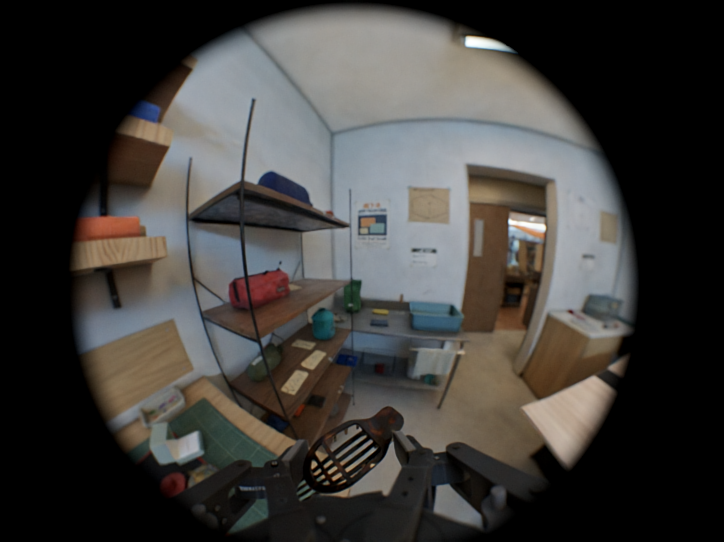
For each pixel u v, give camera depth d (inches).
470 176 65.77
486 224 68.36
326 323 31.72
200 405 10.67
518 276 107.54
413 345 54.42
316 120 34.54
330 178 48.94
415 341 53.84
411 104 29.04
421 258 47.04
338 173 48.47
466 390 43.87
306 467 2.60
